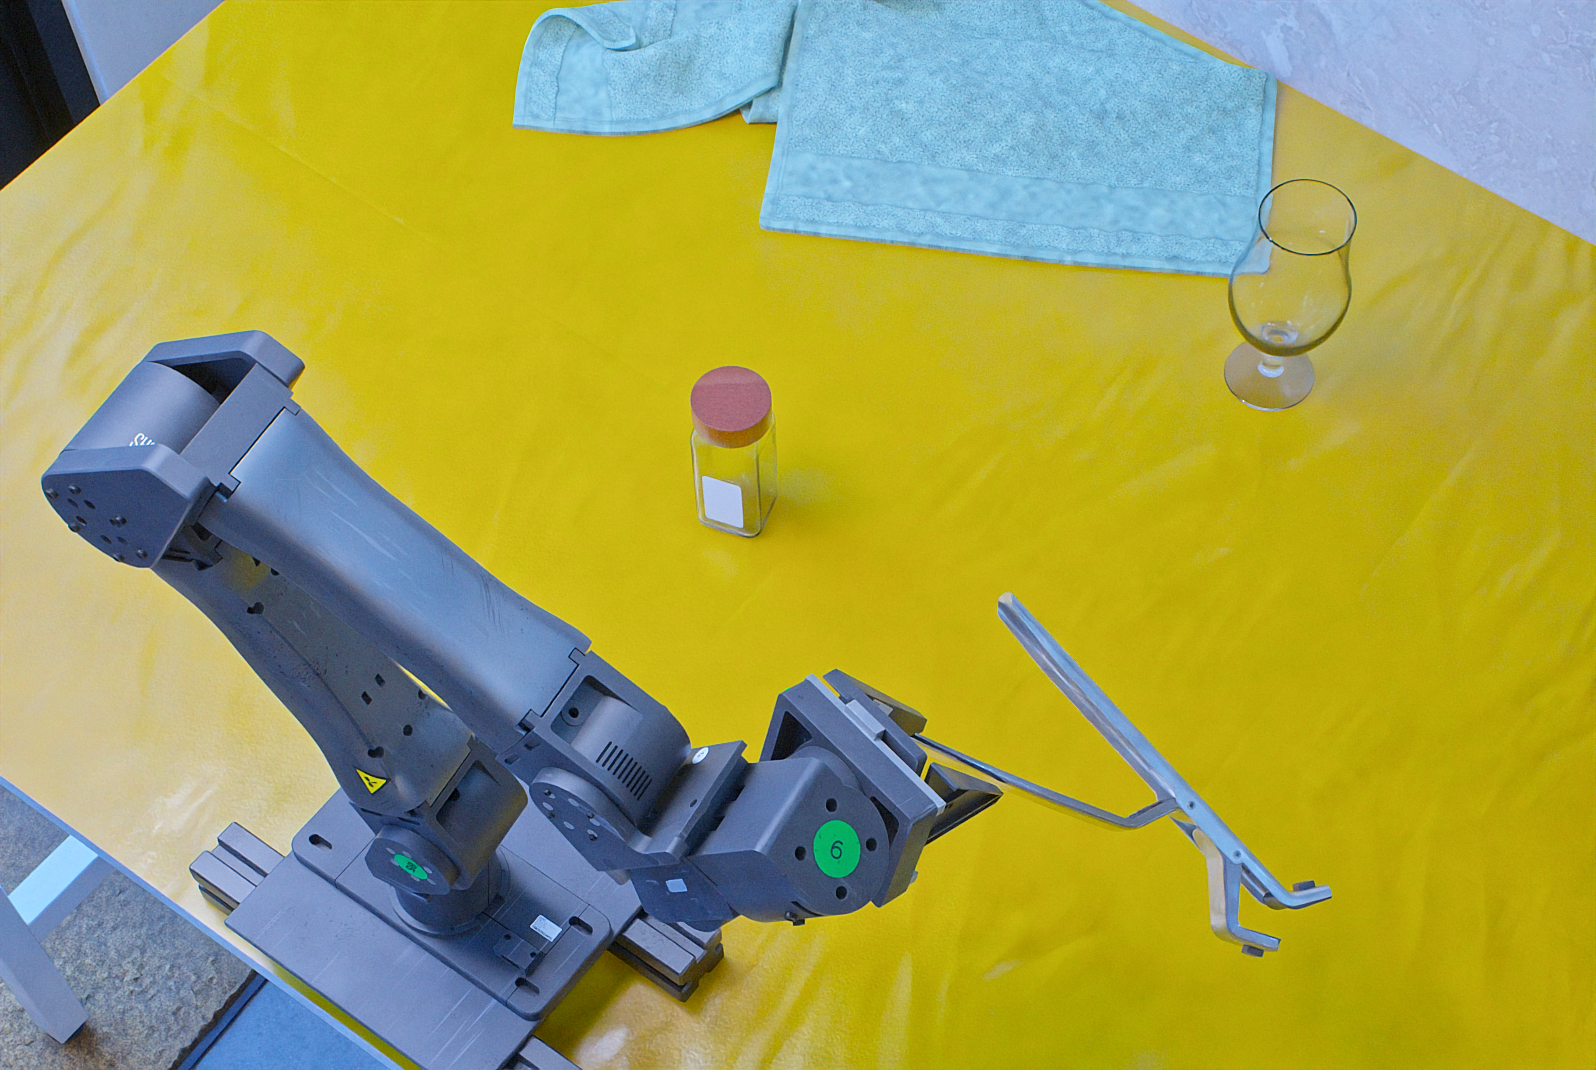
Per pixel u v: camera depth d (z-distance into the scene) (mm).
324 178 1734
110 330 1673
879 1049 1433
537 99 1762
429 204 1724
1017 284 1691
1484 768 1518
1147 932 1467
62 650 1558
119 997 2382
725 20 1759
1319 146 1747
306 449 1083
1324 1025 1440
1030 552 1591
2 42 2565
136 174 1735
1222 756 1522
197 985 2388
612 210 1721
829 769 1111
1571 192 1684
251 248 1706
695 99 1756
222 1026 2374
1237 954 1461
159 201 1724
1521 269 1696
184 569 1151
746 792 1133
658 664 1553
